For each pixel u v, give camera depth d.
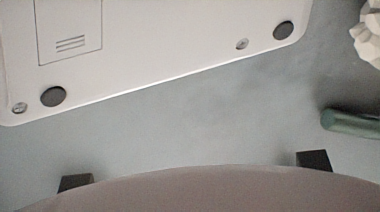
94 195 0.076
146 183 0.076
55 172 0.357
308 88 0.404
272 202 0.070
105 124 0.351
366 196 0.074
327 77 0.405
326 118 0.420
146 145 0.374
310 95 0.409
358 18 0.383
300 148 0.440
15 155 0.337
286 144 0.431
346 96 0.426
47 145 0.342
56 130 0.339
